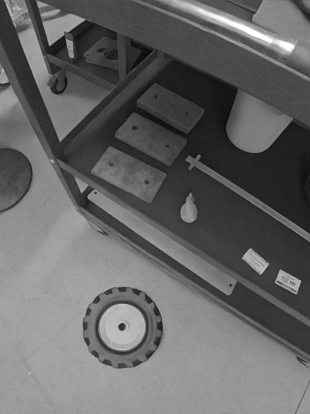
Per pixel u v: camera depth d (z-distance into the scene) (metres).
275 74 0.163
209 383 0.830
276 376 0.841
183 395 0.814
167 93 0.677
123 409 0.792
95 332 0.822
